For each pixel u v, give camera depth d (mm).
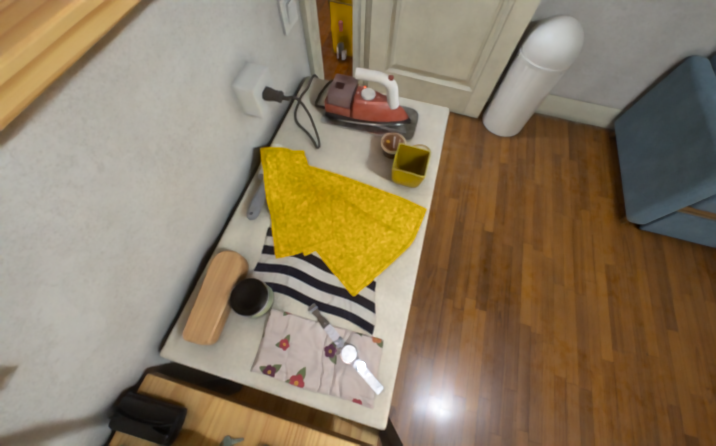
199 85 537
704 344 1481
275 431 538
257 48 683
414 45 1761
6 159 303
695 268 1657
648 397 1370
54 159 344
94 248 421
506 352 1434
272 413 561
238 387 902
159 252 548
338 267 670
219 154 648
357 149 825
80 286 416
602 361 1431
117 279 473
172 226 564
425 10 1572
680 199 1418
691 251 1702
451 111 2103
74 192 375
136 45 404
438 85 1949
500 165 1925
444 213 1757
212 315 584
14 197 317
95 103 372
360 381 575
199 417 543
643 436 1303
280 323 616
